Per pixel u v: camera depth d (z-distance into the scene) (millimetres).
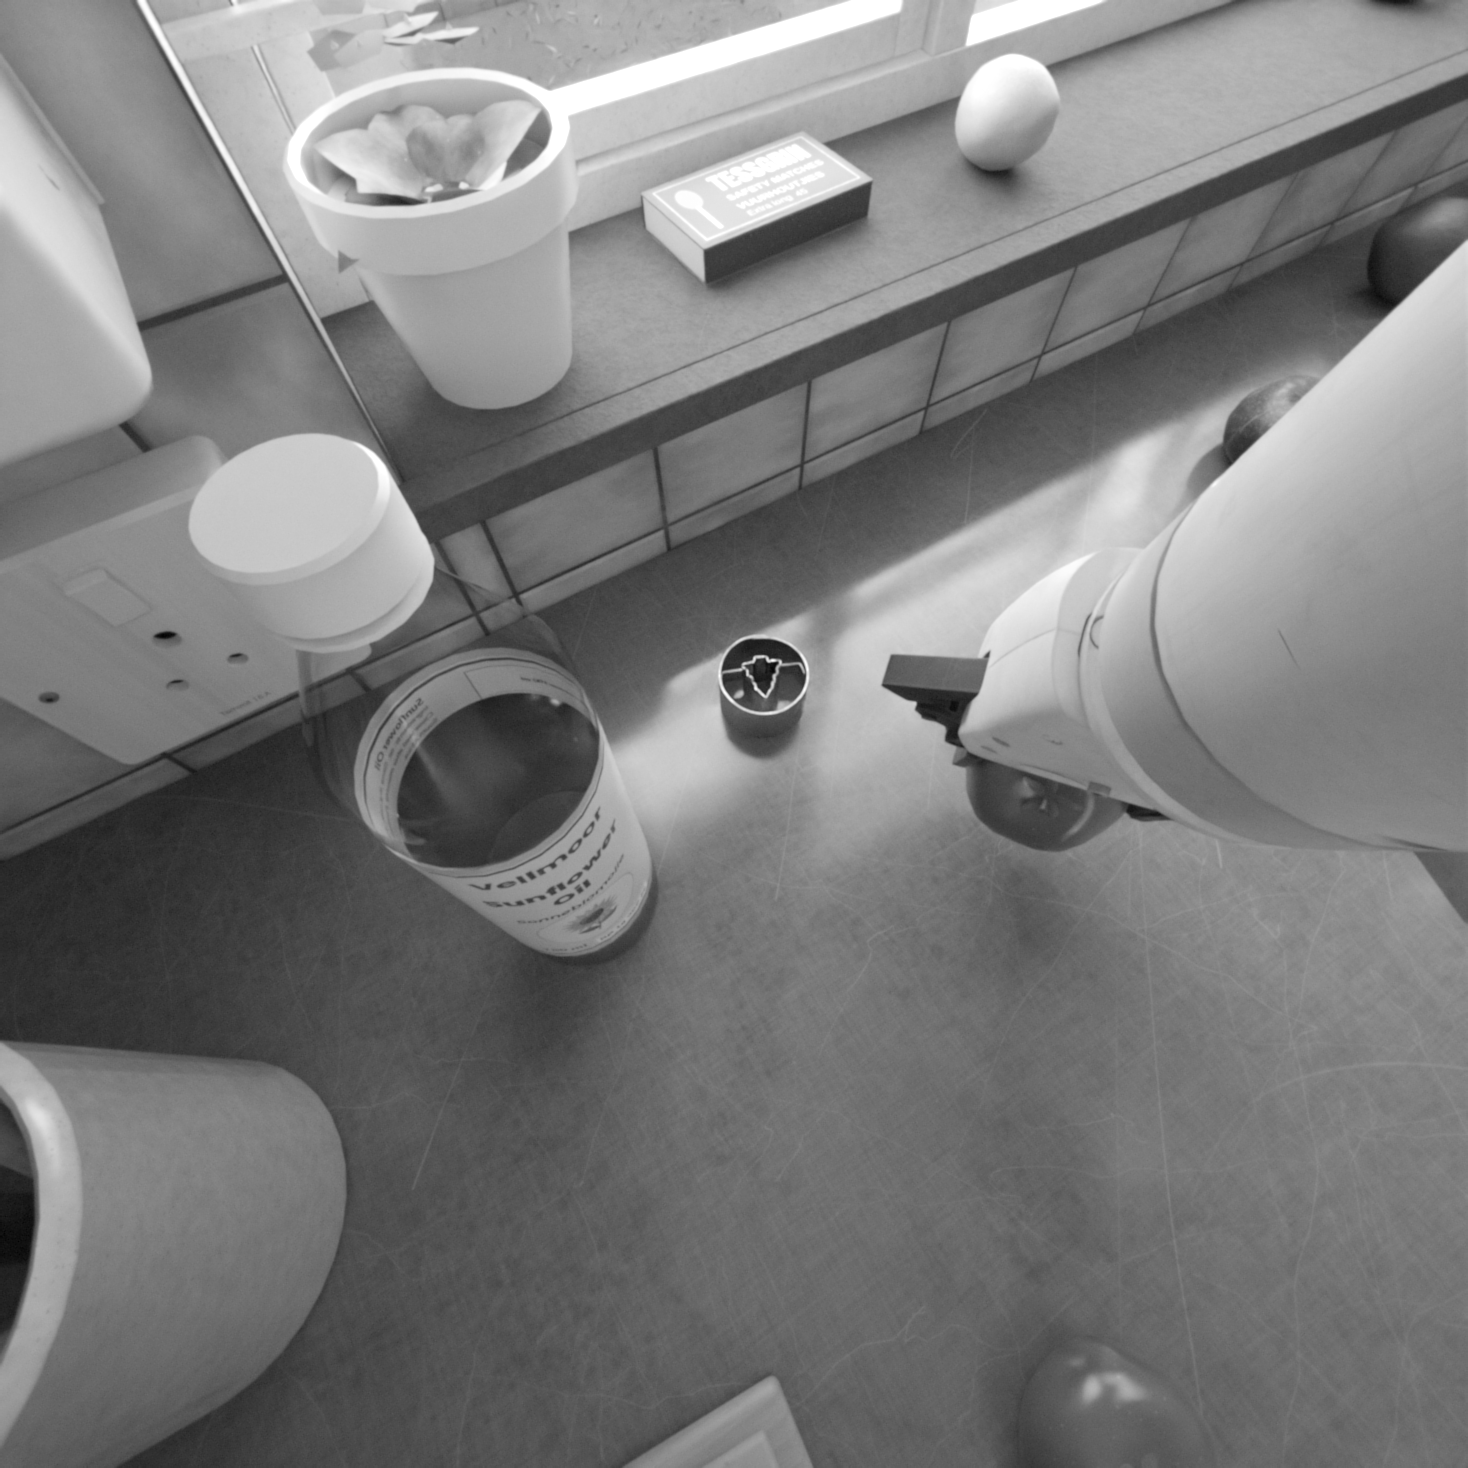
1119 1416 234
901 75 454
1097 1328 282
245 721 397
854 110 455
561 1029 336
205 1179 231
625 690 419
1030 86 391
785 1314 286
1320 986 337
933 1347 280
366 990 346
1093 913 355
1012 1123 314
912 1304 287
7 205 133
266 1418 275
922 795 385
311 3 288
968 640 429
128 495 258
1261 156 440
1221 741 120
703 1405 274
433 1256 297
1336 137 462
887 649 428
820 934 353
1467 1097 315
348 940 357
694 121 418
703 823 380
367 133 297
